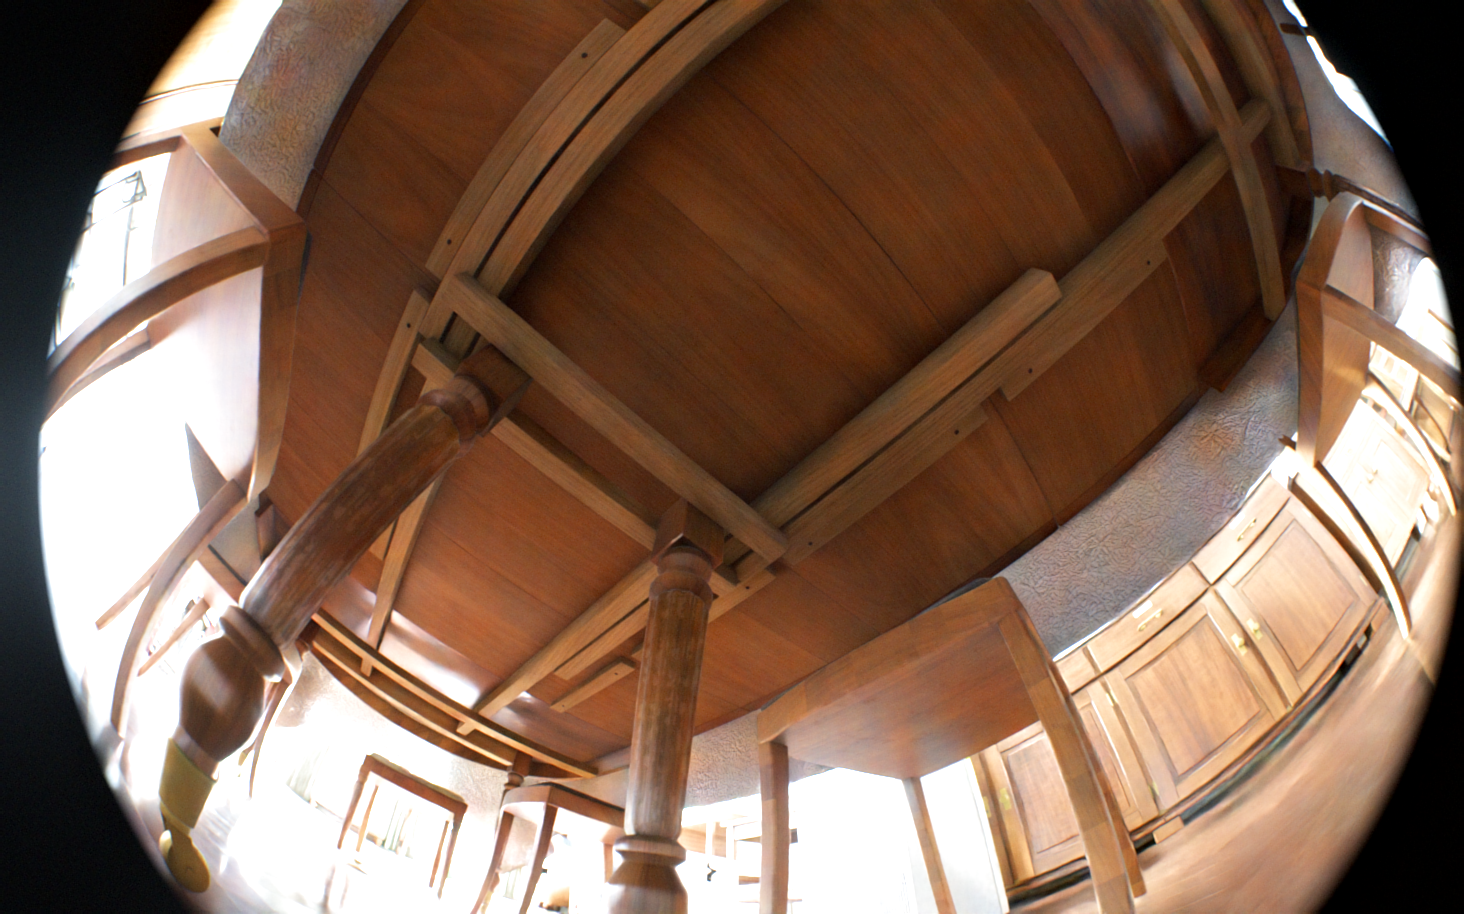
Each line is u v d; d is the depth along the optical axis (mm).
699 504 601
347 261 445
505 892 2895
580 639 829
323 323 492
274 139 224
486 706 1050
